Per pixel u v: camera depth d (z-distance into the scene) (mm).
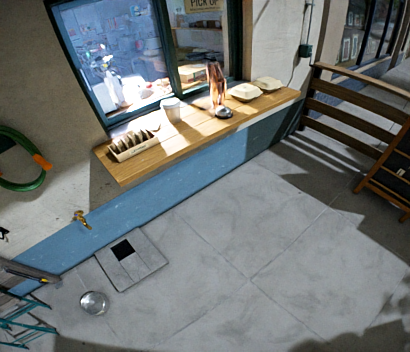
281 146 2210
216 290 1267
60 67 617
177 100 935
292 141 2258
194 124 990
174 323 1123
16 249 957
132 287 1307
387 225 1438
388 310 977
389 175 1394
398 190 1373
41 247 1082
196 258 1440
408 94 1215
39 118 688
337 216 1565
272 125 1925
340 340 916
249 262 1387
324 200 1686
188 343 1025
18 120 634
